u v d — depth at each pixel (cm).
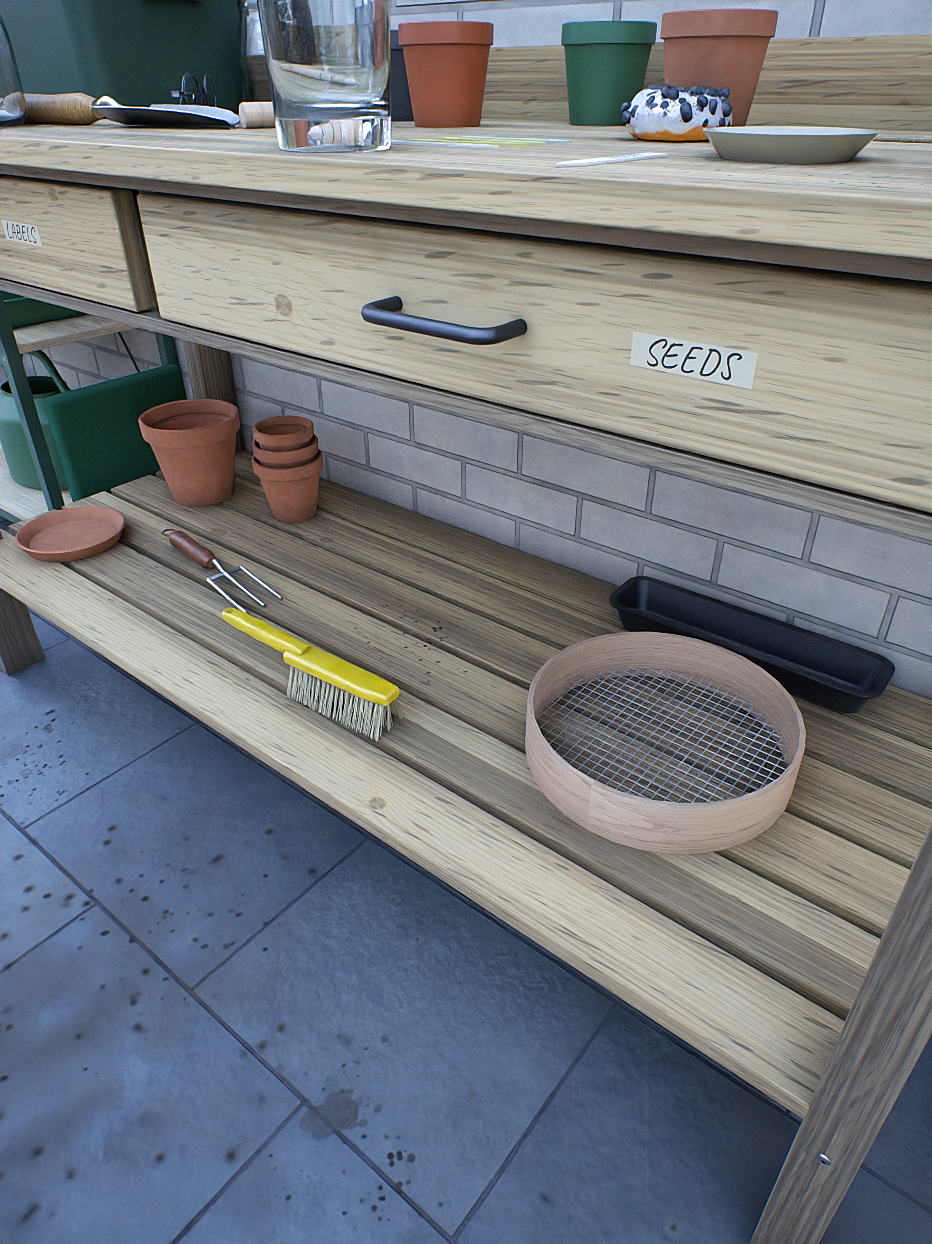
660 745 95.8
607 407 47.7
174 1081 88.2
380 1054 90.5
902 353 37.0
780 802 84.0
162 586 126.0
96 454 157.7
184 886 109.5
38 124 89.1
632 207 39.0
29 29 98.0
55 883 110.0
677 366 43.9
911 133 68.0
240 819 119.4
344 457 154.2
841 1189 63.7
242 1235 76.4
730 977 70.8
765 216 35.5
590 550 126.8
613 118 79.6
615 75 77.3
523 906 77.0
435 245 50.4
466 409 54.8
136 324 75.1
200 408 153.0
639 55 77.1
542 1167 81.1
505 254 47.6
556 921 75.6
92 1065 89.6
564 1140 83.1
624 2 90.8
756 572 110.6
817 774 91.4
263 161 52.5
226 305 65.5
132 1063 89.8
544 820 85.9
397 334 55.5
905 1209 77.9
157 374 162.2
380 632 115.3
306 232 56.7
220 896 108.2
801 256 38.1
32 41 98.7
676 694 101.5
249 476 160.9
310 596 123.4
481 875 80.0
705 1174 80.5
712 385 43.2
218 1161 81.6
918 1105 85.8
